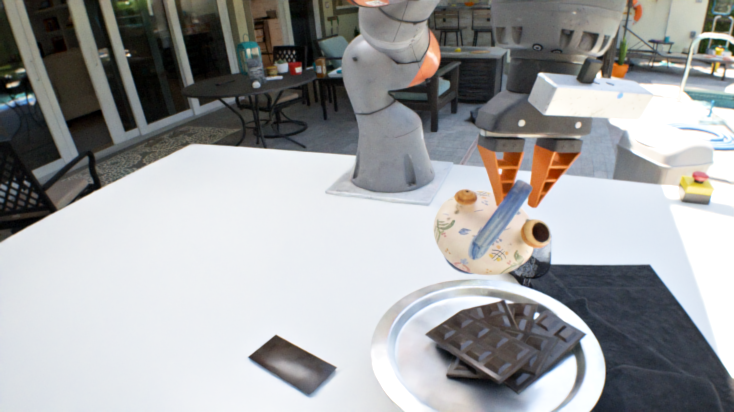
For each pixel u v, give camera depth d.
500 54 4.318
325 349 0.667
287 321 0.730
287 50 4.051
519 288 0.603
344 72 1.031
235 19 5.277
